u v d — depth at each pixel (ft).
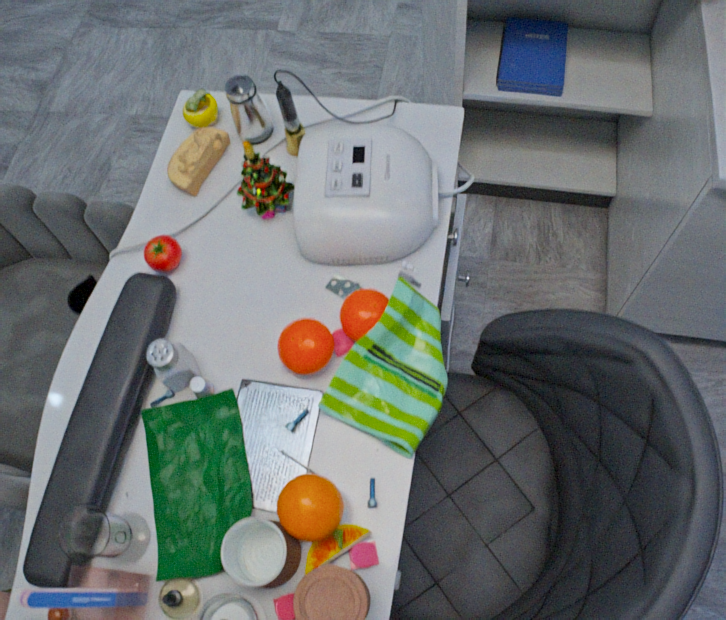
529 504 3.518
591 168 5.694
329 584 2.310
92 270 4.381
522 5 4.836
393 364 2.845
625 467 2.751
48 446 2.903
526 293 5.633
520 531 3.451
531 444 3.634
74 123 7.003
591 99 4.638
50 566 2.539
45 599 2.169
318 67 6.920
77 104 7.116
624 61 4.753
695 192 3.447
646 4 4.575
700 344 5.284
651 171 4.439
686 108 3.739
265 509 2.699
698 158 3.446
